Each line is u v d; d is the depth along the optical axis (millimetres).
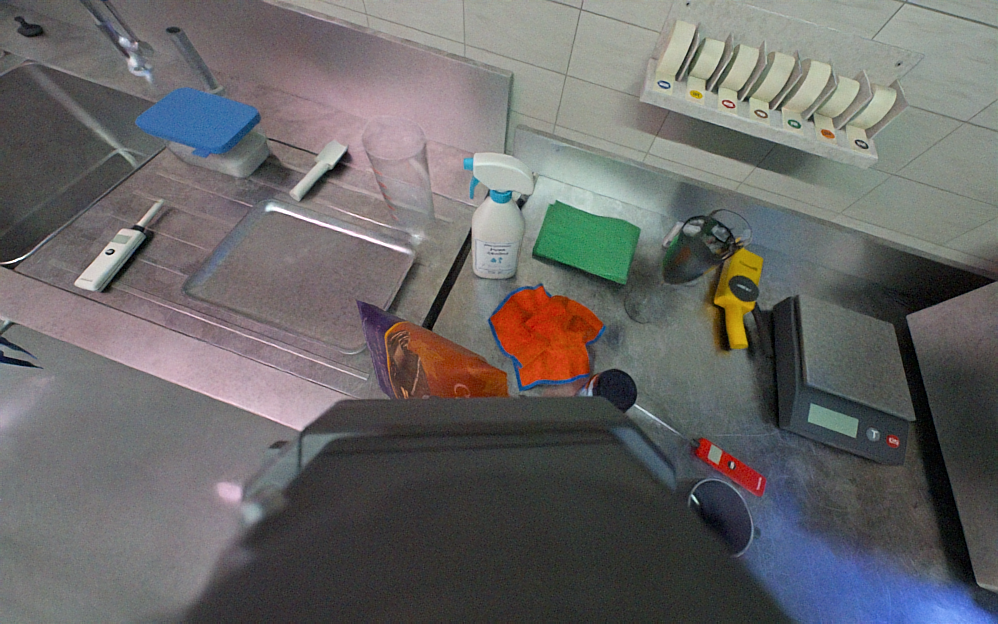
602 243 706
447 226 716
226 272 612
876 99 468
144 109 824
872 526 534
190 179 701
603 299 671
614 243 701
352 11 651
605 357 615
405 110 776
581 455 82
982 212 599
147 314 567
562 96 660
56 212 893
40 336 1341
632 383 460
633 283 696
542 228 722
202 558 1093
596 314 654
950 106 496
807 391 573
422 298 634
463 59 648
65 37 852
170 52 853
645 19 523
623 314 660
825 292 739
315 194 718
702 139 645
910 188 603
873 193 630
